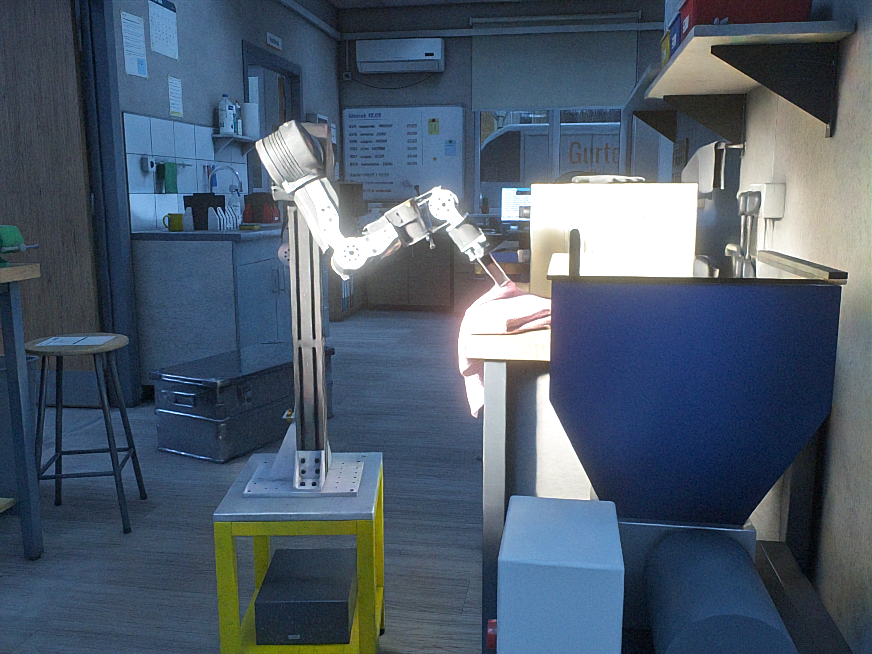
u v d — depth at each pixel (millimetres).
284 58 6039
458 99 7307
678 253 1686
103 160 3829
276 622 1644
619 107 7063
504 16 7116
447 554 2396
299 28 6351
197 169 4659
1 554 2400
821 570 1286
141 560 2360
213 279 3947
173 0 4348
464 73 7259
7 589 2188
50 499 2831
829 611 1243
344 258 1413
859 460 1134
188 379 3199
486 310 1509
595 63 7042
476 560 2357
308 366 1647
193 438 3252
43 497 2850
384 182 7542
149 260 3987
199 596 2149
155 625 2005
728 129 1944
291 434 1672
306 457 1675
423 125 7389
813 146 1389
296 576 1743
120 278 3921
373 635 1591
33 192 3858
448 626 1998
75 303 3930
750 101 1890
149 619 2033
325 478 1696
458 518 2661
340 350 5501
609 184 1686
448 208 1484
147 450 3369
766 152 1722
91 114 3799
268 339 4361
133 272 4020
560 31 7022
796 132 1496
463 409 3999
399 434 3587
